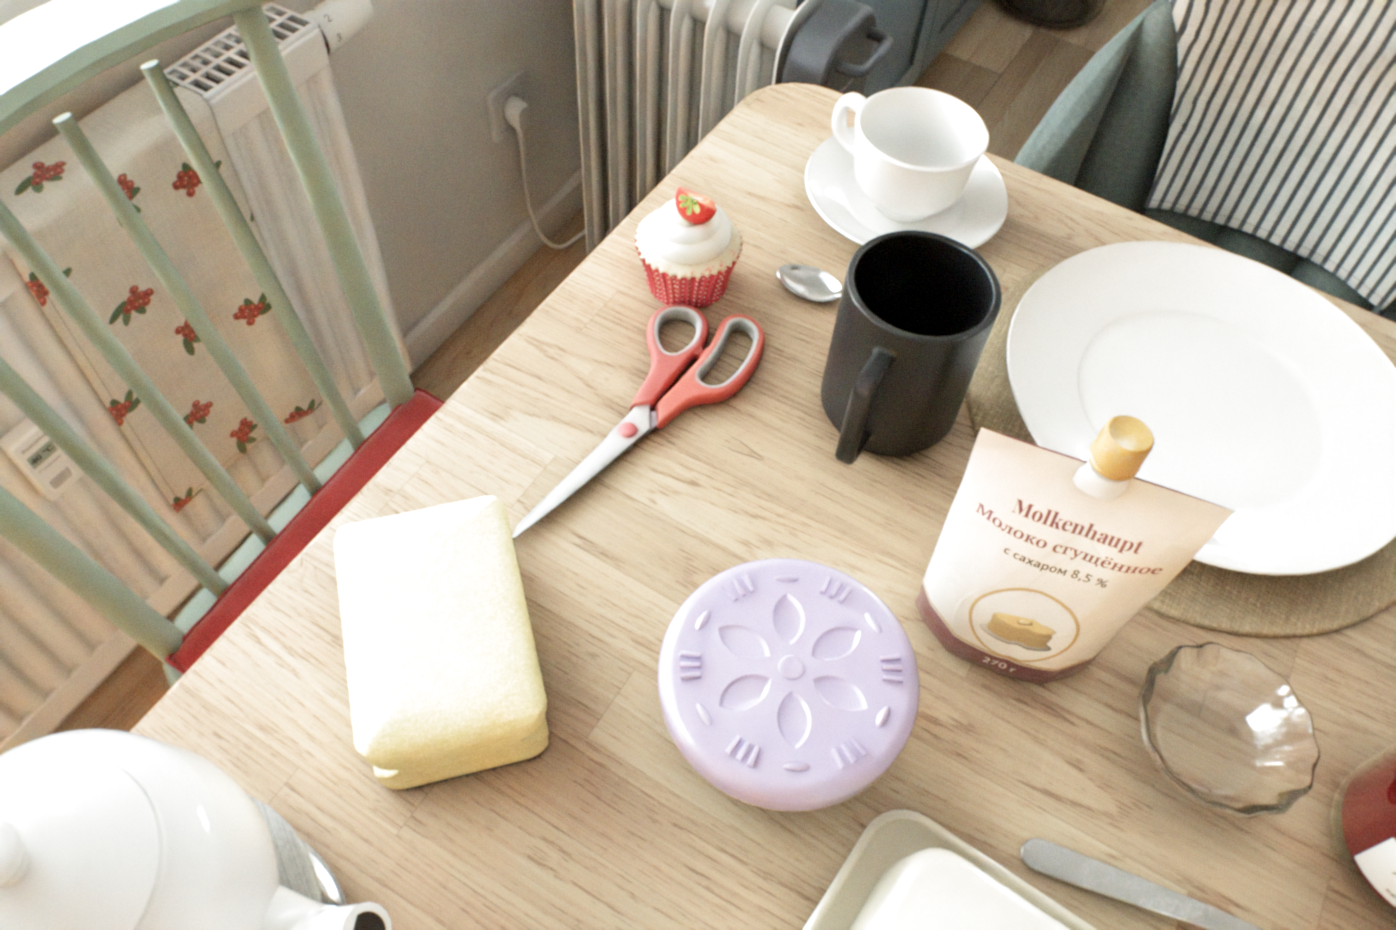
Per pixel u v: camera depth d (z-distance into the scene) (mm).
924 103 724
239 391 844
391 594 497
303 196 1096
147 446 1055
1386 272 925
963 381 573
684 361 646
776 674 467
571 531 584
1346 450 624
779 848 490
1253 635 565
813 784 439
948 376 558
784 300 693
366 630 488
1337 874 493
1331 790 517
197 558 841
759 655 473
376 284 1281
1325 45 866
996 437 442
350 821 487
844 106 721
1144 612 571
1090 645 510
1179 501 430
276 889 362
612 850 486
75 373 940
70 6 660
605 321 675
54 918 296
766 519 595
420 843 483
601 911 470
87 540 1054
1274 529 585
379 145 1313
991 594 496
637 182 1411
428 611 493
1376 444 621
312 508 905
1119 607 482
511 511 590
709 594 488
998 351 672
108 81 940
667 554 578
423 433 618
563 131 1685
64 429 719
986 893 430
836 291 691
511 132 1557
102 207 878
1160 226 755
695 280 655
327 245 863
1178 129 949
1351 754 528
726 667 468
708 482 607
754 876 482
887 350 544
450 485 598
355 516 583
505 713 470
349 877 473
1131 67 925
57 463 945
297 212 1107
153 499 1108
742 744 448
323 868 467
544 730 498
